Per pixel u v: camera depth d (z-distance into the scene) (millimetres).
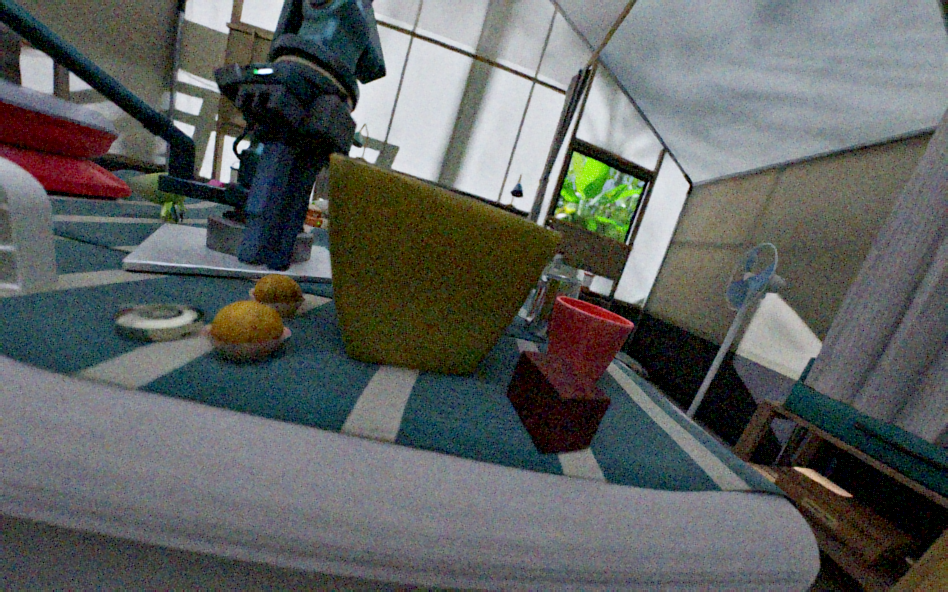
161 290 222
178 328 169
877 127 1026
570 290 433
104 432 108
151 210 472
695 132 1759
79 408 111
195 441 119
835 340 241
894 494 791
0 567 101
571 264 2128
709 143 1740
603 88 1916
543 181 1849
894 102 932
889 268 205
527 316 474
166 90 1591
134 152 1524
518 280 219
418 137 1889
